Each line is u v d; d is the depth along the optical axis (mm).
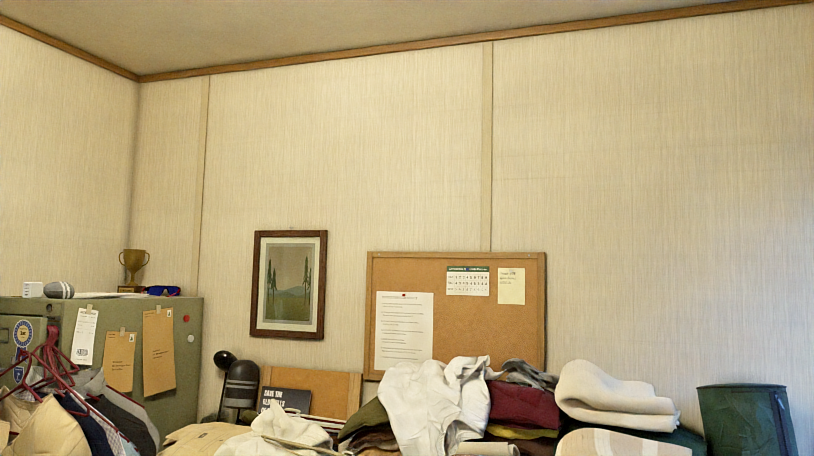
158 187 2552
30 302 1851
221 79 2493
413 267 2100
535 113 2017
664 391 1794
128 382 2015
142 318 2091
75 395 1590
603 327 1873
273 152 2367
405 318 2090
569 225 1940
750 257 1751
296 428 1714
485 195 2042
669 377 1794
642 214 1867
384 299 2125
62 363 1758
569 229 1939
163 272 2496
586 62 1975
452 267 2049
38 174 2187
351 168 2239
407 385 1838
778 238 1731
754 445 1496
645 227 1860
